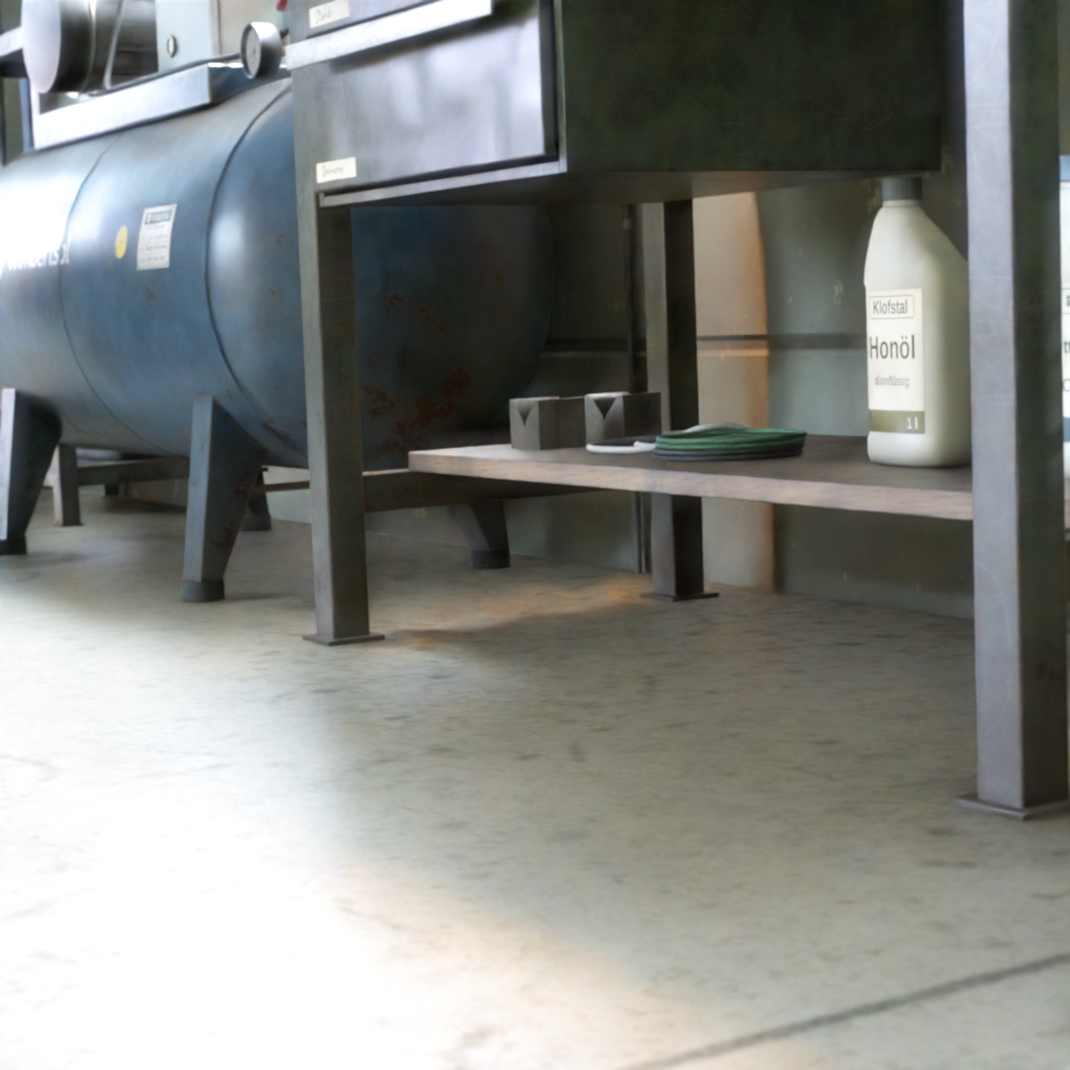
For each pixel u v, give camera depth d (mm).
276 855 1436
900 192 1883
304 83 2312
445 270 2647
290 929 1260
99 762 1769
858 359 2472
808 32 2018
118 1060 1047
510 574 2917
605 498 2951
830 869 1342
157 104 3012
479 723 1868
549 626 2422
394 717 1913
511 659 2204
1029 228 1428
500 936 1228
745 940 1200
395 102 2119
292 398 2629
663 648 2233
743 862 1367
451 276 2653
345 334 2343
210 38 2962
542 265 2773
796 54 2012
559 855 1405
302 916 1287
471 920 1263
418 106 2079
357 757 1745
